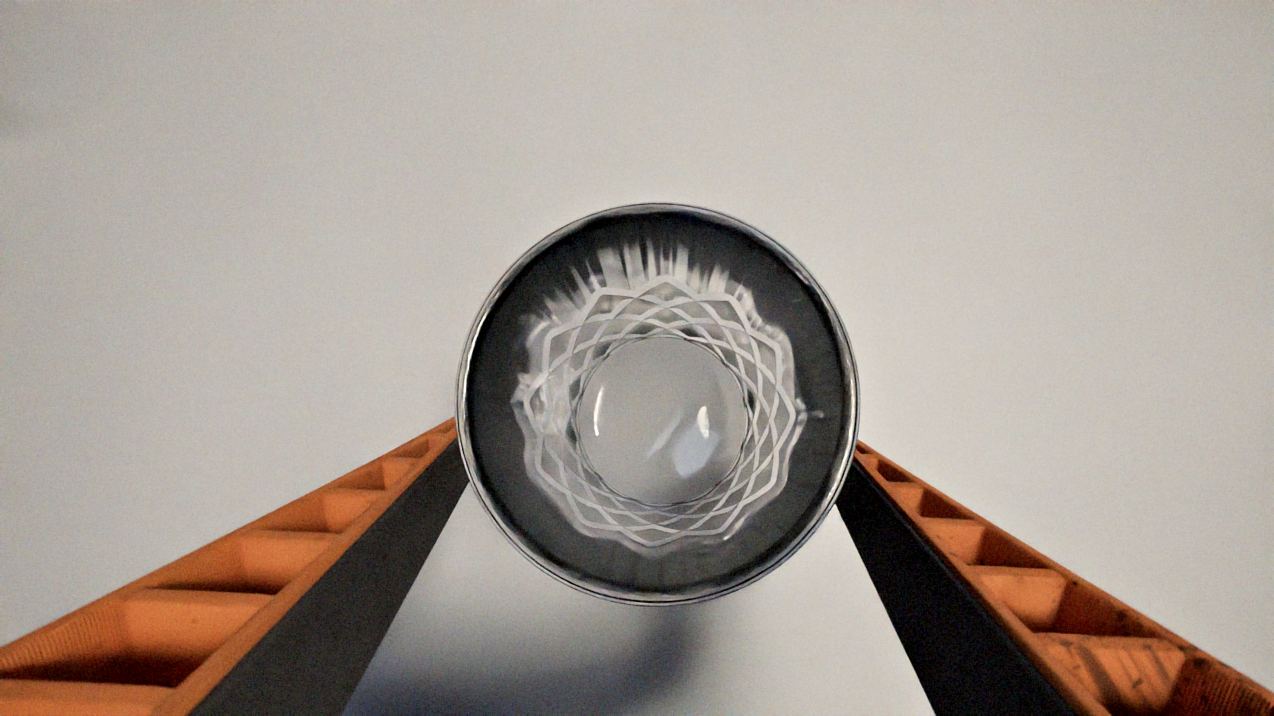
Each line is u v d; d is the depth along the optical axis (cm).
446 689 21.1
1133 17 23.5
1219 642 20.4
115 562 22.0
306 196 23.7
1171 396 21.5
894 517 10.0
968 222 22.6
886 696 20.5
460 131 23.8
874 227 22.7
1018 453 21.4
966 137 23.1
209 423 22.6
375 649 8.9
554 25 24.3
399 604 9.7
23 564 22.1
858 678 20.6
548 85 24.0
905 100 23.3
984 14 23.7
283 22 24.7
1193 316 21.9
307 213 23.6
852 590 21.0
